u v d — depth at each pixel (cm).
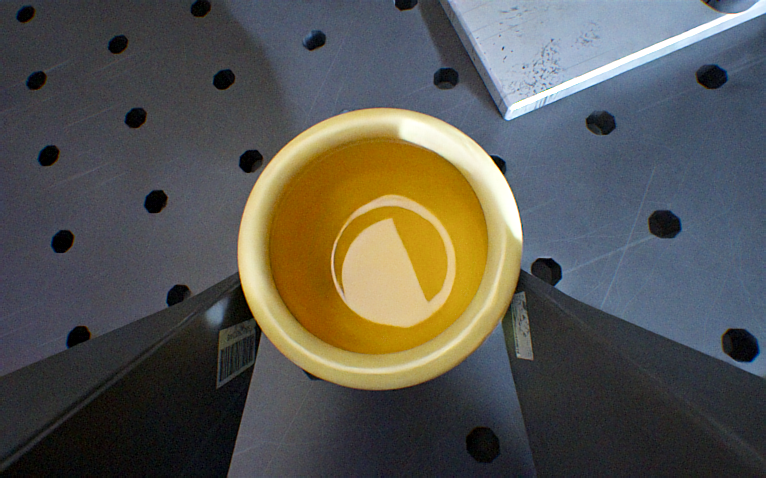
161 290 16.8
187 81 19.2
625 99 16.0
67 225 18.2
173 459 6.0
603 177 15.4
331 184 11.7
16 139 19.8
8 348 17.1
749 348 13.7
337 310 11.9
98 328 16.7
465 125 16.7
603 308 14.3
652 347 5.5
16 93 20.5
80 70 20.3
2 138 19.9
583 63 15.4
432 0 18.4
